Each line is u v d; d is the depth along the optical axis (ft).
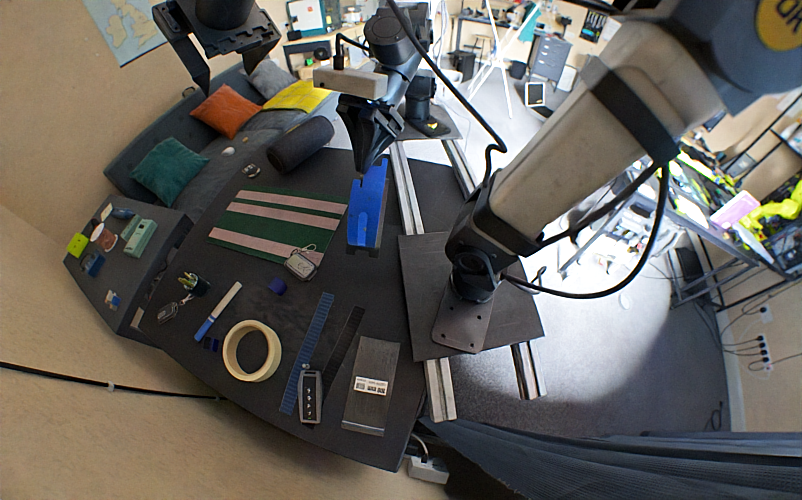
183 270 1.383
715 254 3.687
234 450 0.869
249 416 1.482
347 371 1.089
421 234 1.302
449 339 1.002
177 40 0.416
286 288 1.287
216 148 4.674
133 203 1.758
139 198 3.604
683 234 4.833
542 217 0.554
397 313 1.222
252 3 0.414
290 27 6.185
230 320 1.212
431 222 1.487
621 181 3.189
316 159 1.840
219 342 1.149
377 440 0.929
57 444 0.213
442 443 2.821
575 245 4.684
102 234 1.353
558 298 4.113
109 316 1.142
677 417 2.508
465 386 3.497
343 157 1.832
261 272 1.356
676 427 2.412
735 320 2.714
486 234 0.675
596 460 0.621
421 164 1.758
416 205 1.427
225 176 4.087
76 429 0.306
